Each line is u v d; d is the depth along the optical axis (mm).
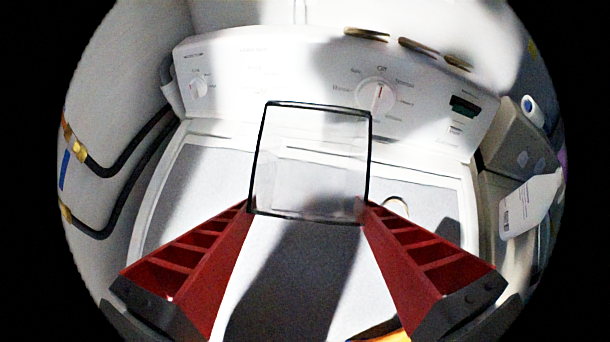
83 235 120
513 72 249
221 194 285
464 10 205
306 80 290
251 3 327
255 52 263
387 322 187
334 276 230
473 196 292
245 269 230
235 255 90
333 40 237
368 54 240
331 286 223
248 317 192
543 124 164
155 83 328
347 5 312
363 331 185
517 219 193
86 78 96
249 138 349
